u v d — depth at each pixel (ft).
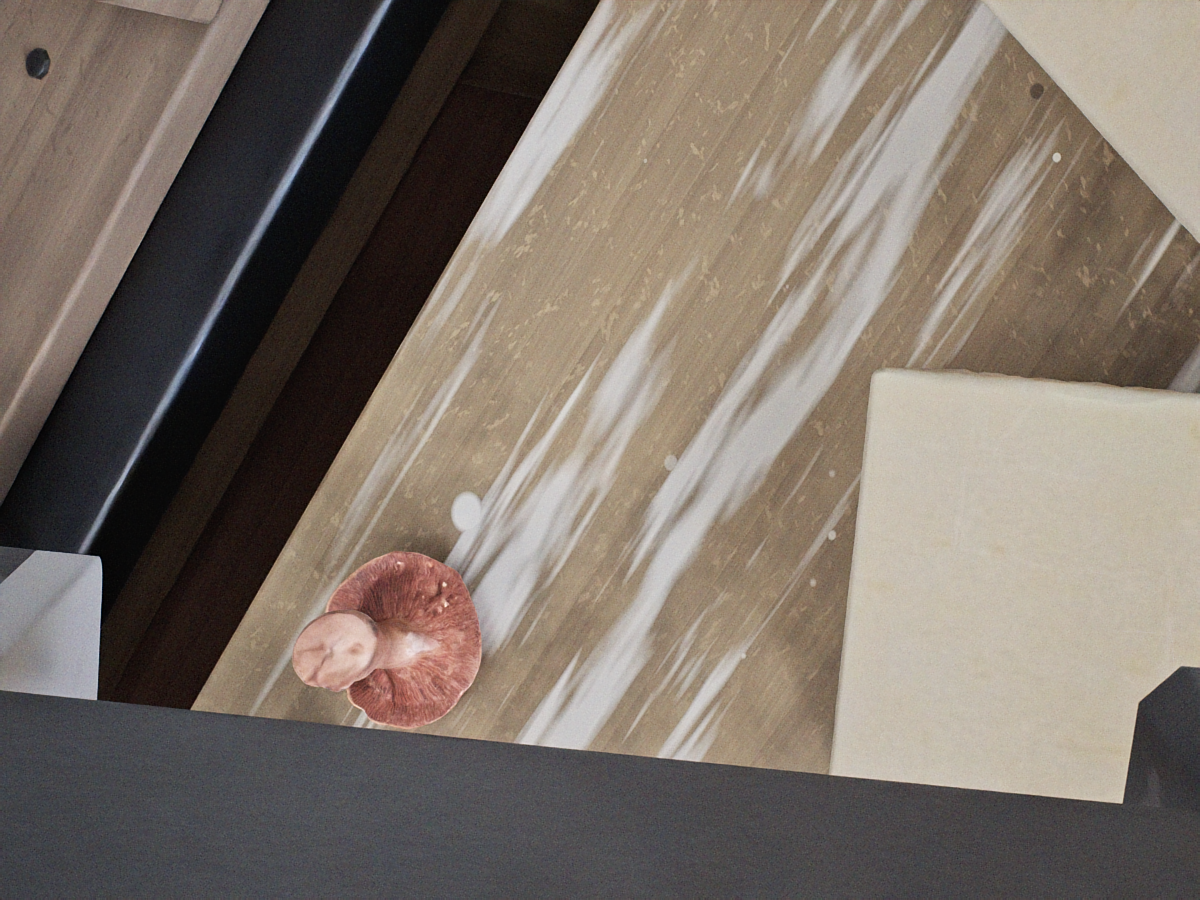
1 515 2.344
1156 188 1.641
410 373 2.085
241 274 2.198
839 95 1.873
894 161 1.847
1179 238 1.726
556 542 2.001
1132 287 1.744
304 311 2.347
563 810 0.235
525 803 0.236
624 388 1.970
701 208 1.936
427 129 2.305
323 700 2.127
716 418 1.924
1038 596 1.680
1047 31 1.684
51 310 2.248
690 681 1.930
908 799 0.244
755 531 1.903
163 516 2.328
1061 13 1.679
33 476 2.322
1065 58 1.677
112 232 2.220
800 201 1.889
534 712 2.009
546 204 2.015
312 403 2.576
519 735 2.016
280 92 2.171
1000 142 1.801
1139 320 1.741
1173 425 1.630
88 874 0.215
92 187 2.225
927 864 0.232
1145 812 0.246
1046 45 1.684
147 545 2.338
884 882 0.227
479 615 2.041
